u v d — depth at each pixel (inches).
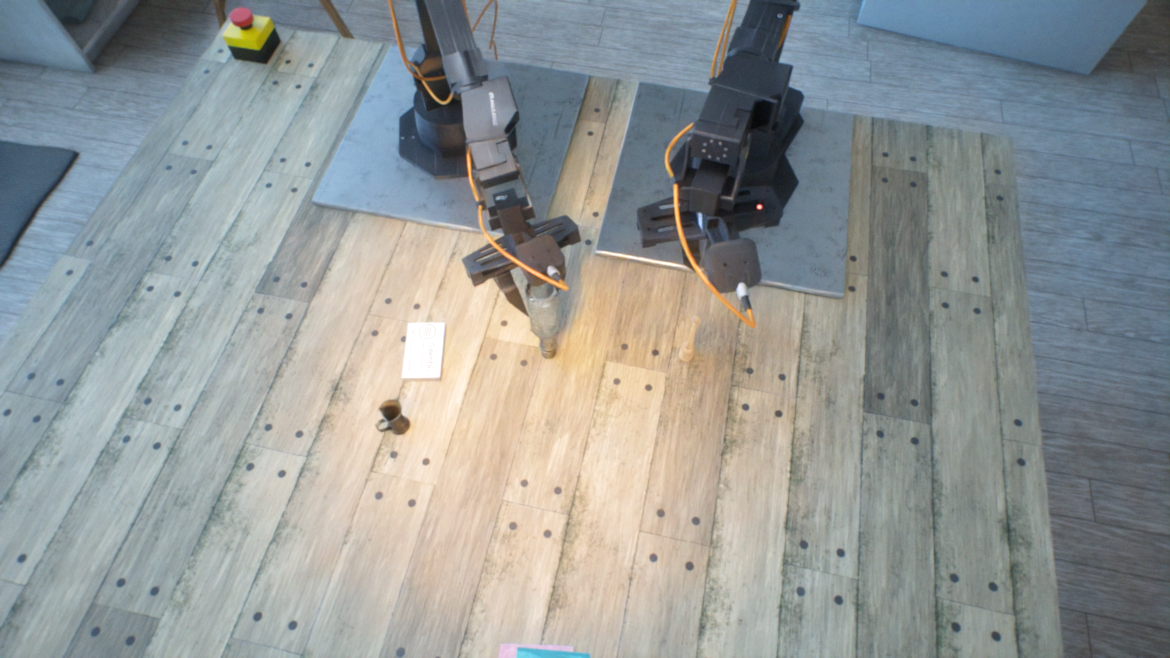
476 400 39.61
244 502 36.94
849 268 43.66
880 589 34.58
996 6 88.44
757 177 43.12
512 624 33.95
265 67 52.77
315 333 41.78
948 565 35.10
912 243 44.53
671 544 35.70
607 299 42.73
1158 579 61.68
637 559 35.36
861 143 48.61
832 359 40.65
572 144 48.82
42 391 40.12
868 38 95.45
